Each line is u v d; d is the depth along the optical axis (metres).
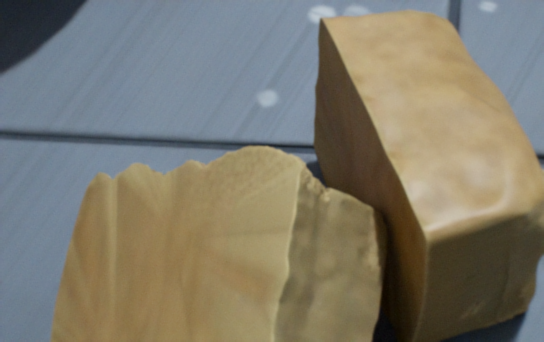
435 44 0.365
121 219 0.359
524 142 0.345
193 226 0.341
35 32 0.464
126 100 0.443
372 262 0.351
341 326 0.339
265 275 0.321
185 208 0.345
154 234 0.350
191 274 0.336
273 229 0.324
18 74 0.454
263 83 0.440
